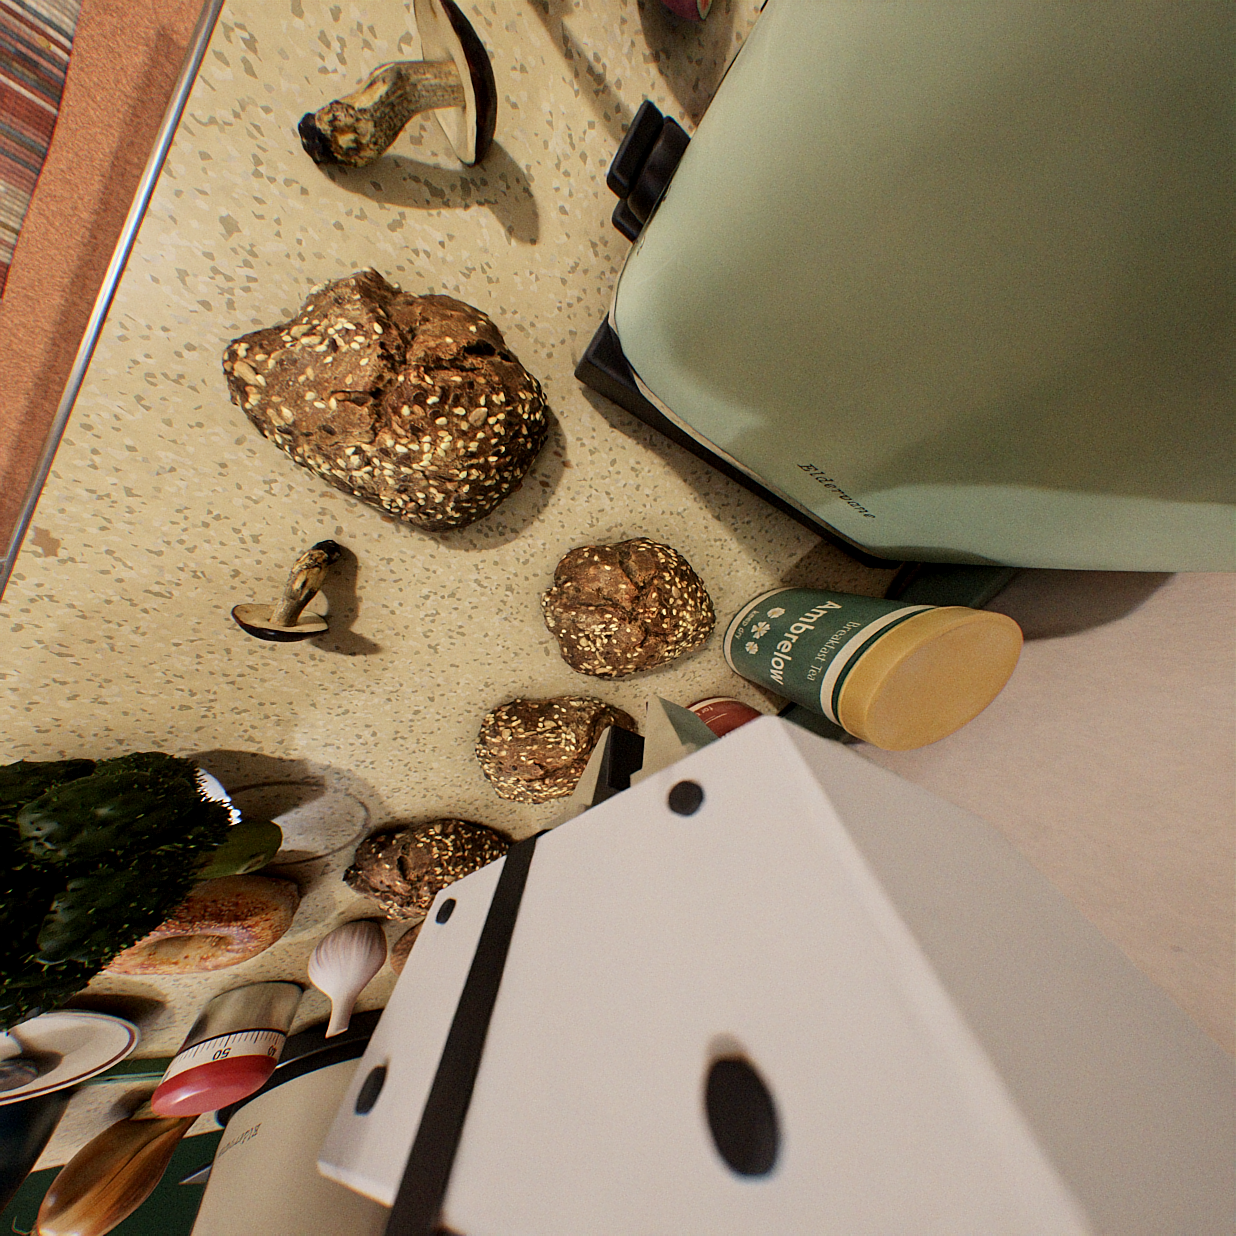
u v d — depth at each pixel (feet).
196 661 0.625
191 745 0.681
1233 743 0.595
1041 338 0.278
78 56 1.778
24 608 0.532
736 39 0.499
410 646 0.722
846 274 0.290
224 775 0.723
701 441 0.616
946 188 0.225
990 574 0.926
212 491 0.538
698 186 0.315
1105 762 0.683
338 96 0.424
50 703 0.590
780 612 0.820
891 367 0.348
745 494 0.797
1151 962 0.558
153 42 1.819
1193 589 0.704
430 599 0.695
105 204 1.975
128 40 1.798
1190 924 0.550
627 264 0.468
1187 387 0.277
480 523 0.664
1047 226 0.222
